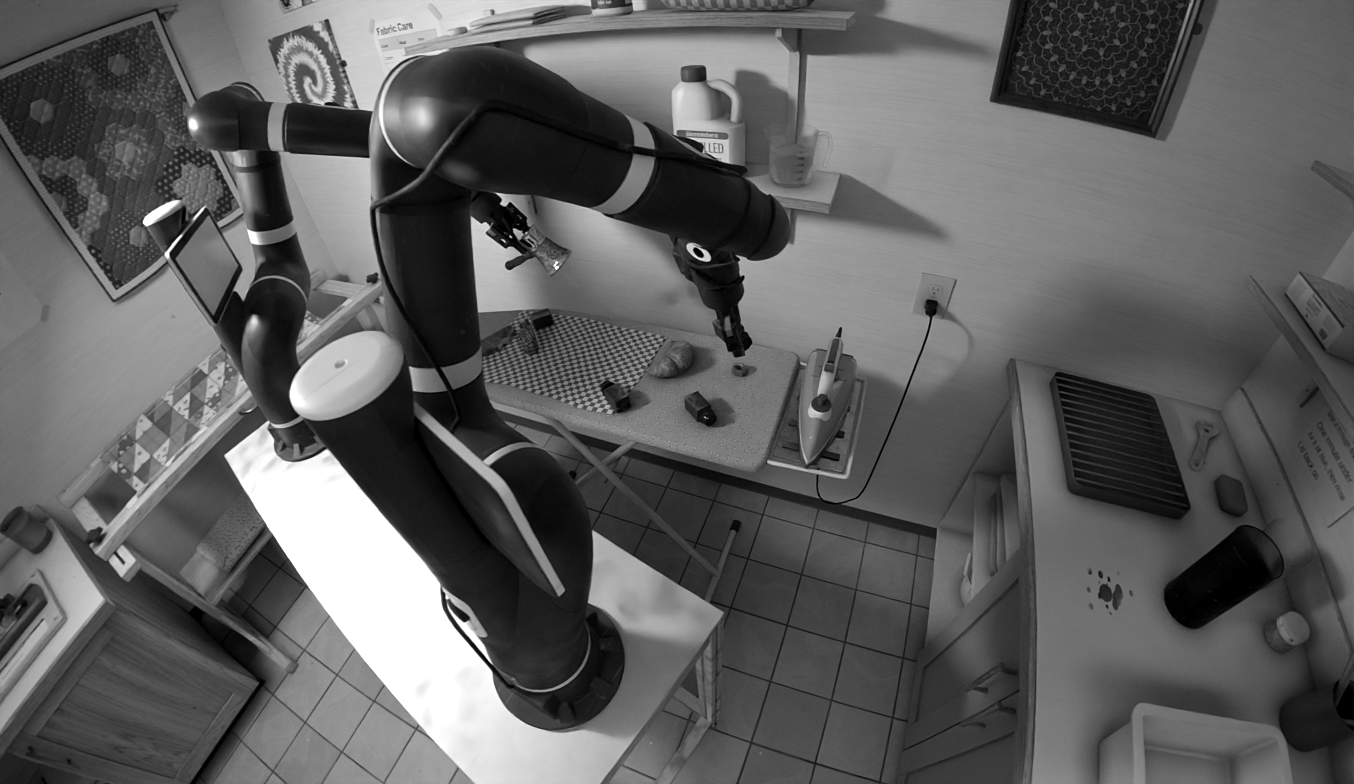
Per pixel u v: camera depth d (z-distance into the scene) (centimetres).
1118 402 105.0
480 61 29.4
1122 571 76.9
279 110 70.8
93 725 91.1
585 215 142.1
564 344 133.4
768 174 106.6
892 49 85.2
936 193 101.6
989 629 98.1
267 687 152.2
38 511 109.0
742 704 147.8
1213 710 57.1
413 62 35.7
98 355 123.5
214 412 145.2
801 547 185.2
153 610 123.4
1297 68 52.7
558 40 107.4
